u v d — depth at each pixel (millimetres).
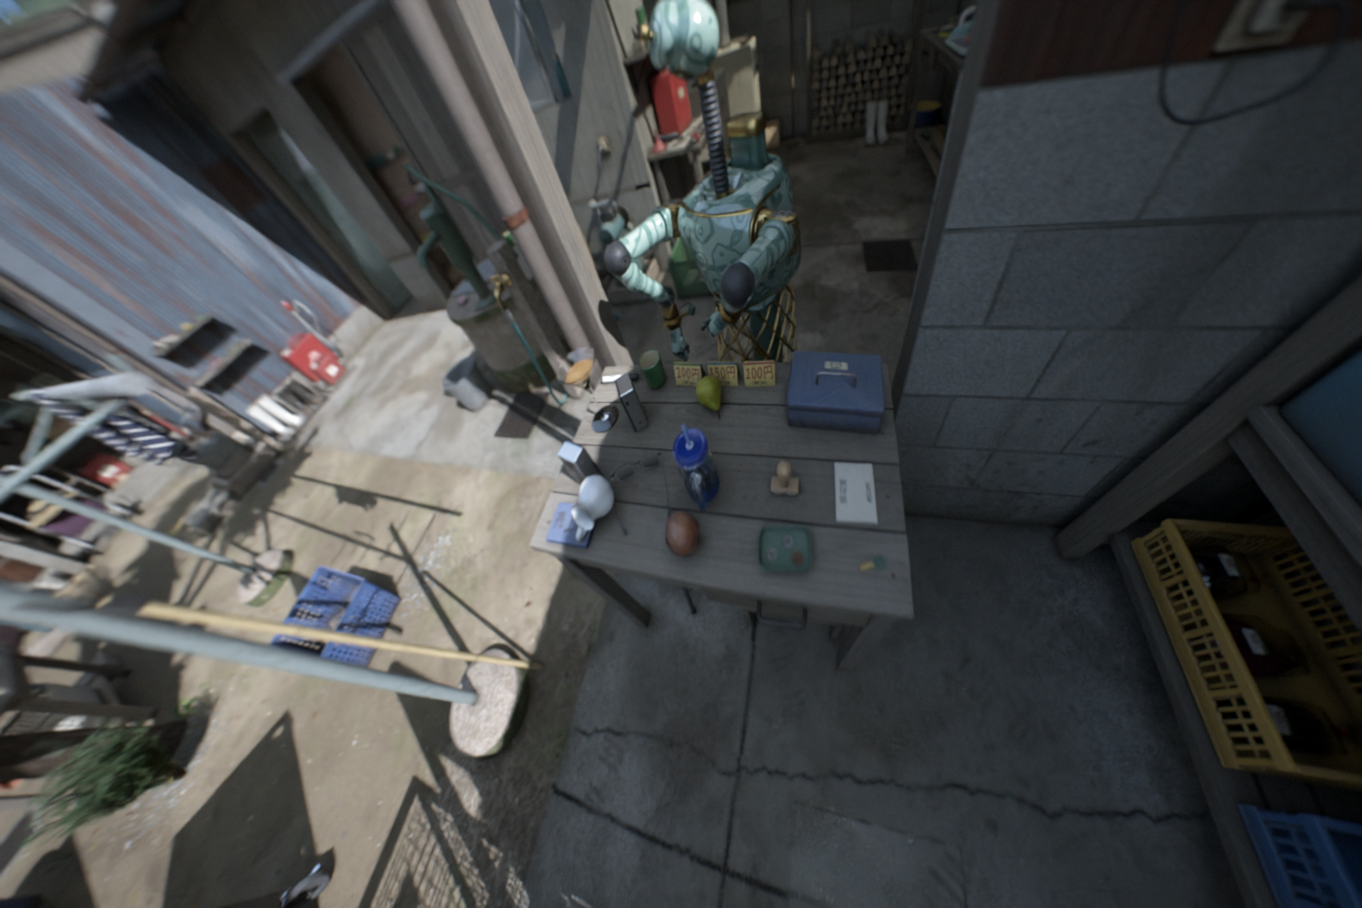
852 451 744
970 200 573
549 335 1902
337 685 1527
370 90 2169
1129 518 887
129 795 1252
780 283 977
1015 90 456
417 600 1690
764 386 903
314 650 1626
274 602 1946
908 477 1181
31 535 3435
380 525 2076
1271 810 582
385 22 1875
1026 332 711
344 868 1106
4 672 1391
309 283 3391
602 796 1088
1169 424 761
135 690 1832
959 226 607
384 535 2016
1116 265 569
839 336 1969
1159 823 739
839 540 651
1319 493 475
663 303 1026
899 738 990
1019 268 626
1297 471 503
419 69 2037
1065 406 812
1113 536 948
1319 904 507
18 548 2569
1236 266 511
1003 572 1148
